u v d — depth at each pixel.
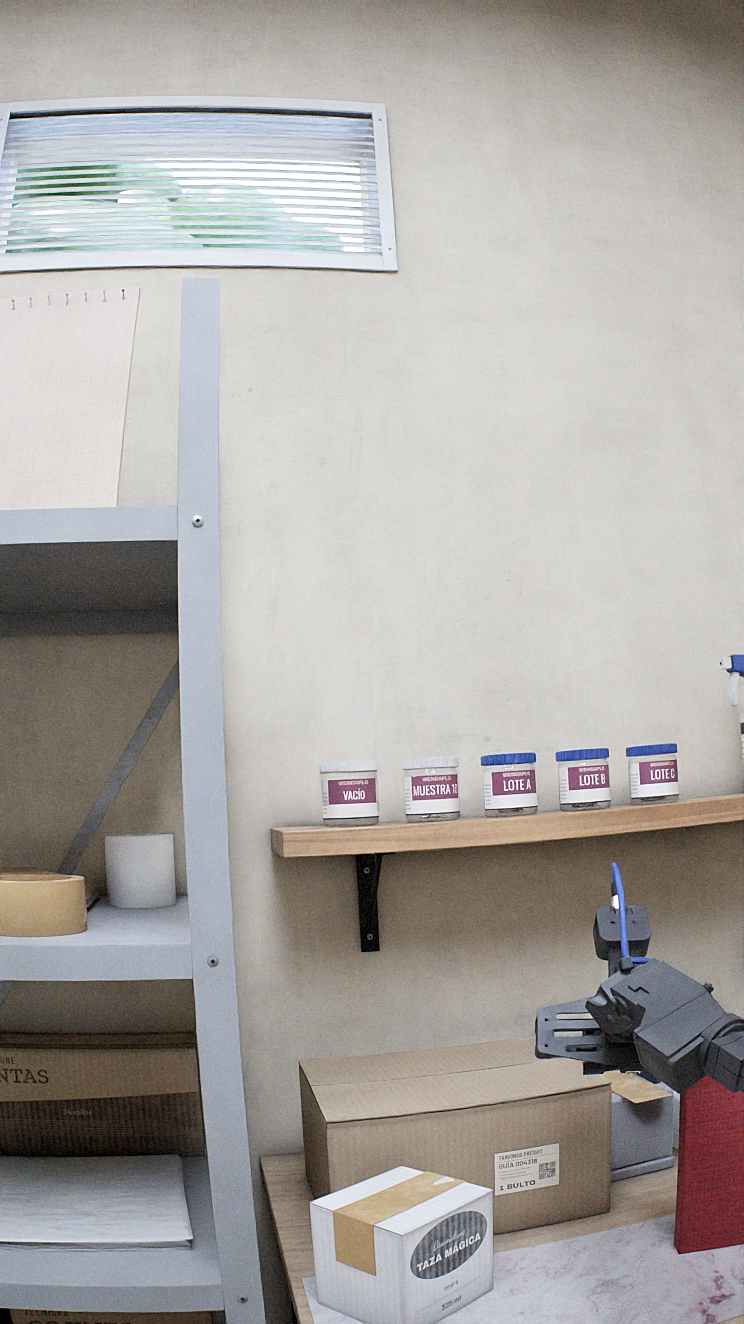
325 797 1.148
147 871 1.030
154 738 1.220
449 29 1.493
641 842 1.312
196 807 0.776
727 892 1.324
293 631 1.273
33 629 1.207
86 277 1.300
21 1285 0.678
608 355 1.426
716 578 1.397
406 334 1.370
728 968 1.306
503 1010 1.241
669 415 1.428
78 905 0.821
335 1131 0.864
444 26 1.493
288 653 1.267
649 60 1.567
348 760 1.259
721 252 1.507
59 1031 1.136
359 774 1.259
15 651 1.204
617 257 1.462
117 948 0.749
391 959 1.227
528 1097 0.901
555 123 1.492
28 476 0.951
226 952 0.761
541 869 1.281
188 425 0.825
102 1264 0.737
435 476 1.342
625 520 1.384
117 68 1.367
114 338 1.042
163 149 1.487
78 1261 0.738
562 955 1.267
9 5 1.357
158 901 1.031
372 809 1.142
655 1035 0.632
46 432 0.977
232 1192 0.726
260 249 1.362
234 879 1.209
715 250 1.505
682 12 1.617
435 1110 0.884
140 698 1.224
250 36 1.420
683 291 1.475
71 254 1.299
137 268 1.316
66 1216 0.819
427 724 1.285
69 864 1.174
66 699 1.207
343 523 1.308
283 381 1.325
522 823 1.119
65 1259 0.739
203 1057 0.743
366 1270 0.699
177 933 0.820
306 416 1.323
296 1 1.450
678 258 1.486
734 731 1.364
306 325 1.345
